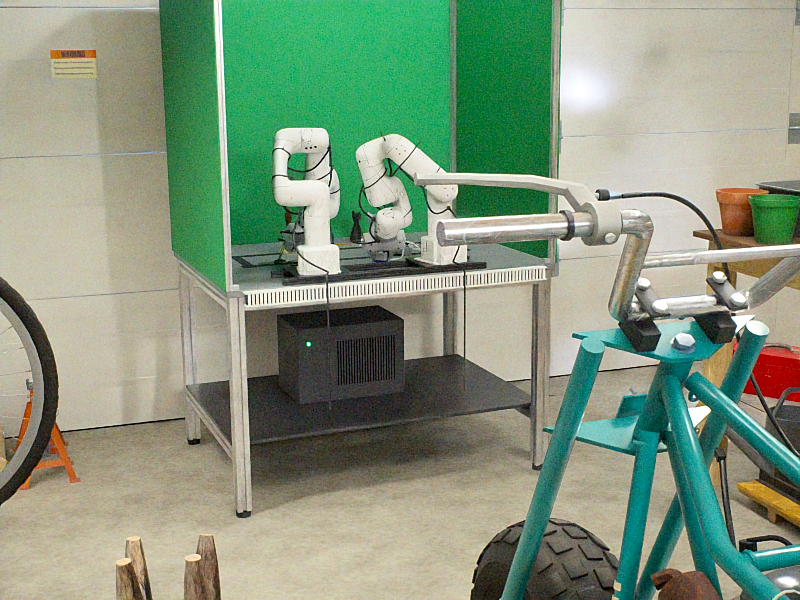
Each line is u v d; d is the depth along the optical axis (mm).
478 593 1596
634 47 4955
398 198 3721
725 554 990
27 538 3496
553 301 5065
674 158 5131
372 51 4337
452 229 935
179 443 4330
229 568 3281
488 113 4234
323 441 4337
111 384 4483
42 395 2663
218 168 3387
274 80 4219
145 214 4400
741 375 1245
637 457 1224
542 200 3913
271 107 4234
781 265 1152
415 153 3579
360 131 4380
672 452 1234
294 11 4198
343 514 3654
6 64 4132
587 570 1415
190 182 3780
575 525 1522
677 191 5169
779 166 5324
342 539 3468
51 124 4223
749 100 5202
